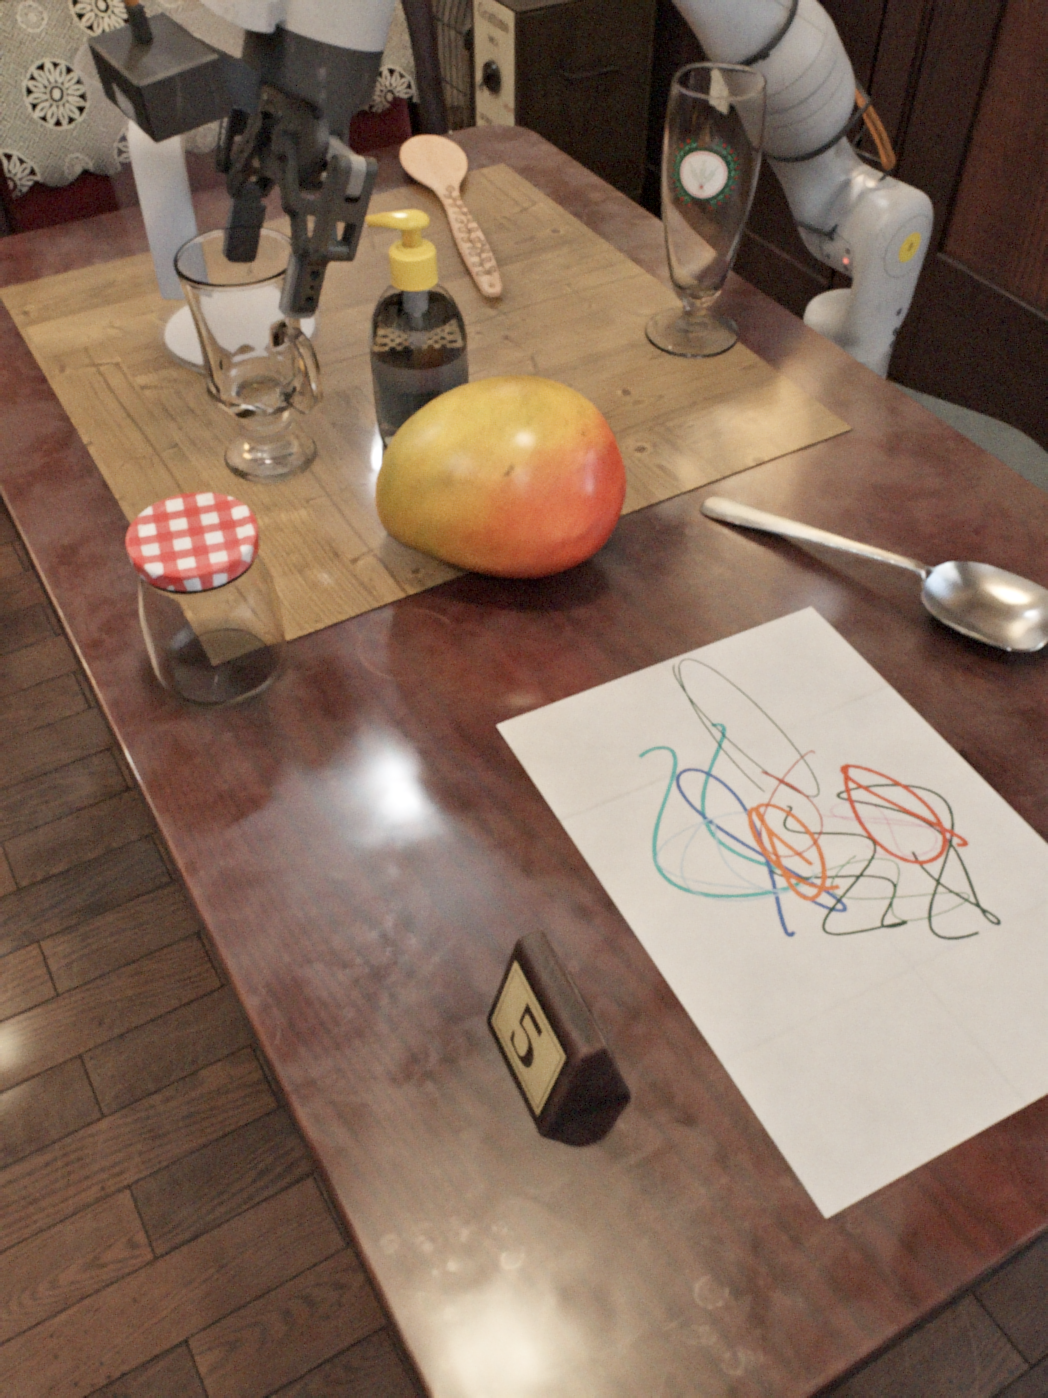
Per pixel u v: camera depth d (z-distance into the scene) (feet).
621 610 2.451
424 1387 1.505
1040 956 1.910
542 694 2.294
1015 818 2.094
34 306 3.255
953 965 1.899
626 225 3.573
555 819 2.095
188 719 2.253
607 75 7.177
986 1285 3.573
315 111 2.242
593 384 2.998
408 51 4.006
